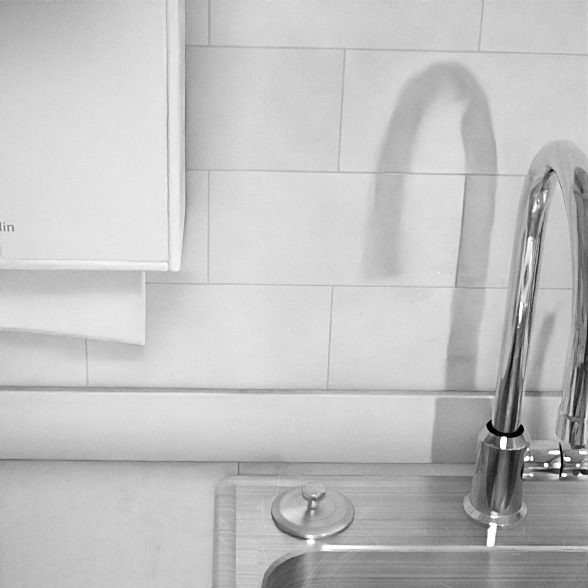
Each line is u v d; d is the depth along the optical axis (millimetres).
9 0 902
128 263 997
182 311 1138
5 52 918
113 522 1122
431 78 1048
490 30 1031
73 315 1077
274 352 1159
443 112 1061
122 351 1154
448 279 1131
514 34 1033
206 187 1086
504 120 1066
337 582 1113
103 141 951
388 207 1098
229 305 1136
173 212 978
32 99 935
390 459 1204
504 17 1027
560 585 1121
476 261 1123
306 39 1031
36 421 1176
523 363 1069
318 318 1144
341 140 1070
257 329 1148
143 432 1184
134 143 952
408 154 1077
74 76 928
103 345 1151
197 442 1190
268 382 1173
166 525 1121
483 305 1143
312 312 1142
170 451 1194
